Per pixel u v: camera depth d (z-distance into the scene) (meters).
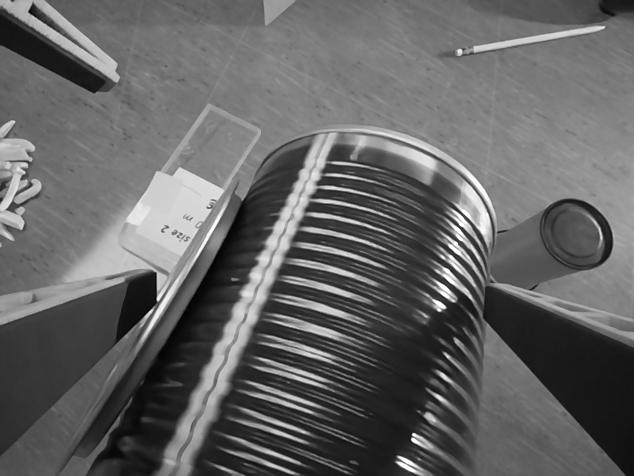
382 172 0.104
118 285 0.080
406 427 0.074
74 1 0.436
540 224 0.297
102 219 0.370
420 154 0.110
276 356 0.075
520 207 0.401
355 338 0.078
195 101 0.411
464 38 0.456
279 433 0.068
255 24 0.443
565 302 0.078
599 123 0.435
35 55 0.084
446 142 0.416
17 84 0.403
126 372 0.080
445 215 0.103
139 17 0.435
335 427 0.069
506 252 0.344
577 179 0.414
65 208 0.370
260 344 0.078
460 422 0.083
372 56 0.441
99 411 0.080
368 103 0.424
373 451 0.069
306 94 0.422
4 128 0.382
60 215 0.368
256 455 0.066
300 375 0.073
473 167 0.410
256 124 0.408
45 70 0.410
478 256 0.109
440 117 0.424
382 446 0.070
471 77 0.442
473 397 0.092
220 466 0.065
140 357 0.084
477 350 0.096
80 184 0.378
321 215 0.096
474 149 0.416
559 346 0.068
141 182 0.382
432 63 0.444
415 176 0.105
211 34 0.435
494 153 0.416
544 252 0.298
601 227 0.300
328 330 0.078
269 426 0.068
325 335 0.078
